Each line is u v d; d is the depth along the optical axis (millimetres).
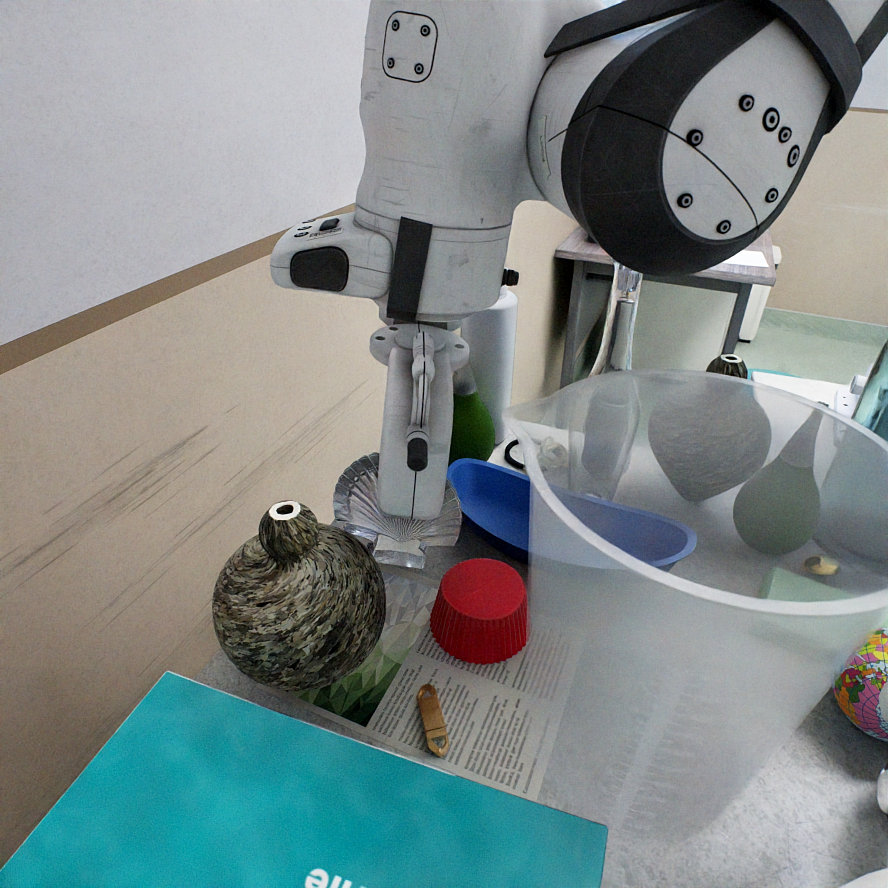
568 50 282
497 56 260
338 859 230
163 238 482
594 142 228
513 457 569
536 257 1578
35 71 359
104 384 462
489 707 353
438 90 263
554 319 1963
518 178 315
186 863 228
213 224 528
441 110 267
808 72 214
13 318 385
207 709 284
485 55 258
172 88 454
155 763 261
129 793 250
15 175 364
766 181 225
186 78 464
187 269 512
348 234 311
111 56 402
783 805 304
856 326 2979
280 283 320
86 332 437
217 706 285
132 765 260
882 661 312
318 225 340
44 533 441
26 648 446
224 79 499
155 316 493
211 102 493
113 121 416
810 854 284
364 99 287
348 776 258
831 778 315
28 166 370
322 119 634
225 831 238
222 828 239
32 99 362
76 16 373
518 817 244
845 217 2762
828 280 2928
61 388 428
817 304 3004
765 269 1587
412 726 343
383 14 260
